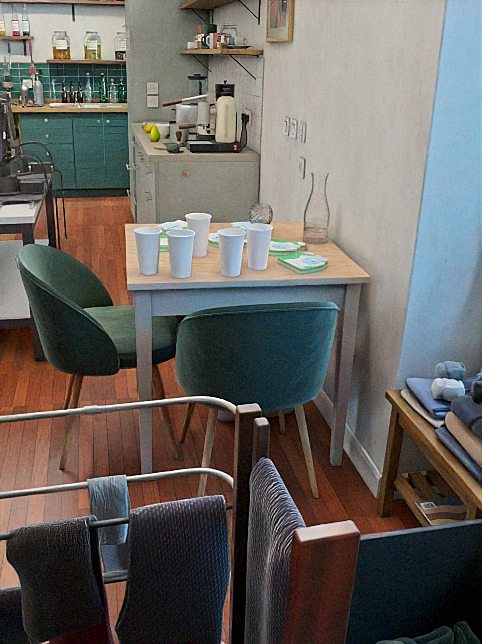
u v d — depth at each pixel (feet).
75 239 16.878
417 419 6.033
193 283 6.519
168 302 6.676
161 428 8.507
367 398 7.439
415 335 6.496
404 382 6.693
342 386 7.372
